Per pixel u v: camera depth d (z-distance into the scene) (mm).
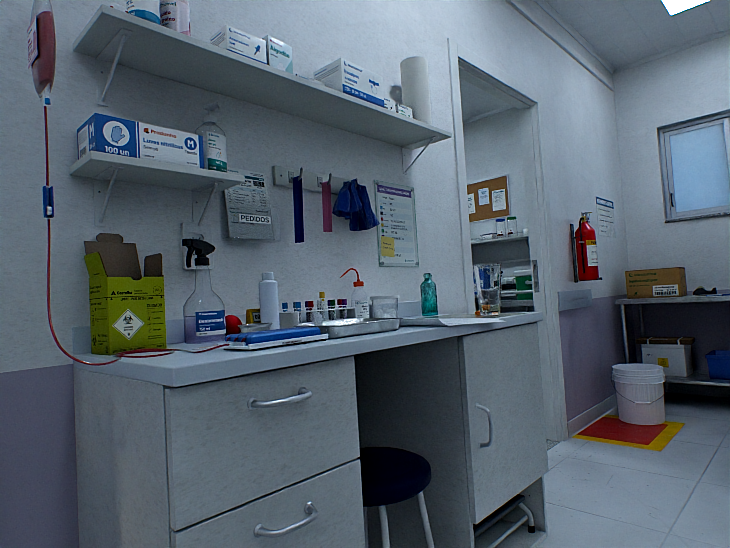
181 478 729
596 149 3754
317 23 1671
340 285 1657
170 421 725
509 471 1447
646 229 4045
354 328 1082
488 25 2595
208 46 1131
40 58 804
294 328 1022
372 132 1766
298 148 1567
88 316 1085
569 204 3256
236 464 797
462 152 2279
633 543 1713
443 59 2243
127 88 1185
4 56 1006
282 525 853
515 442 1488
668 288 3573
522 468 1508
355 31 1811
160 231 1218
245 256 1392
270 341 910
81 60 1114
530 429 1566
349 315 1515
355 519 980
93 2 1142
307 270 1556
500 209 4955
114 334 984
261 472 830
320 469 924
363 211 1678
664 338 3707
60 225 1058
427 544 1291
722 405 3464
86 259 1028
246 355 818
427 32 2163
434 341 1384
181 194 1265
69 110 1088
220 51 1154
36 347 1009
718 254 3706
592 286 3461
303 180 1551
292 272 1511
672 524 1830
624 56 3971
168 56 1149
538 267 2954
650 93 4015
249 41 1274
